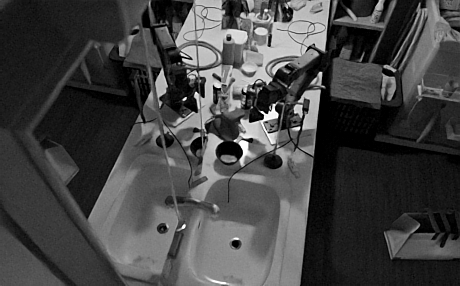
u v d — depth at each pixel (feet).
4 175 1.566
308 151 5.826
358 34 9.515
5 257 2.014
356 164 8.792
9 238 2.017
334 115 8.782
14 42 1.536
